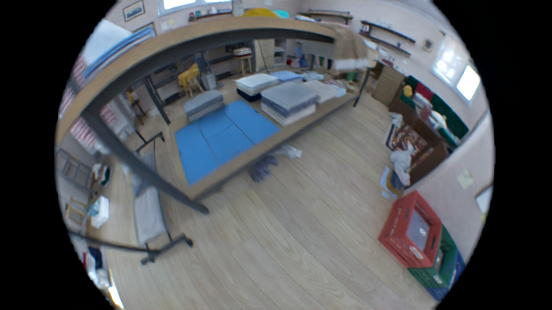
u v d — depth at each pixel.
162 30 0.913
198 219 0.722
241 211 0.779
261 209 0.791
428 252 0.296
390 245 0.510
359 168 0.974
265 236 0.686
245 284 0.494
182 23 1.059
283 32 0.311
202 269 0.520
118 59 0.068
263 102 0.929
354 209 0.766
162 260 0.489
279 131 0.854
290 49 2.940
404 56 1.163
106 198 0.590
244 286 0.485
